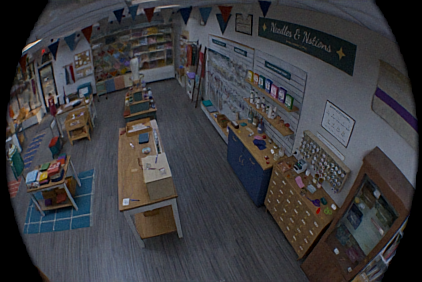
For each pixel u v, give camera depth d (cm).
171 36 747.2
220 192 349.5
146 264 237.5
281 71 257.1
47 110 635.8
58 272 184.2
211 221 302.2
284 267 233.1
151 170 216.4
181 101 638.3
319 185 218.5
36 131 521.6
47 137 486.2
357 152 161.9
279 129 265.6
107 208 307.7
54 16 63.3
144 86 526.5
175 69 793.5
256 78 300.1
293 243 238.7
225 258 252.0
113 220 289.9
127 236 270.1
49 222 253.4
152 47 733.1
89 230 265.5
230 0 253.0
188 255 255.0
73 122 422.6
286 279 217.6
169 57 787.3
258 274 229.4
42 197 295.6
